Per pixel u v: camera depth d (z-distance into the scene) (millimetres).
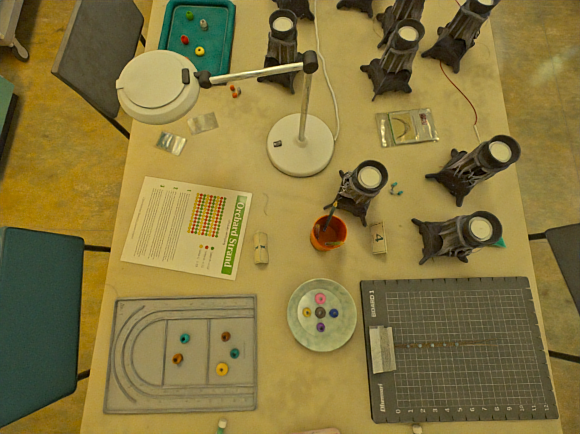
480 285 599
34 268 613
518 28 1666
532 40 1645
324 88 729
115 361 578
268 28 775
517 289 597
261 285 615
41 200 1439
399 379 558
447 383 556
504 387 554
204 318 592
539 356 566
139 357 580
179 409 554
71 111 1558
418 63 745
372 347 552
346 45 760
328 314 595
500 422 551
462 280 602
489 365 563
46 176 1470
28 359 575
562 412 1202
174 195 662
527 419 541
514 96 1560
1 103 1425
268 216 651
